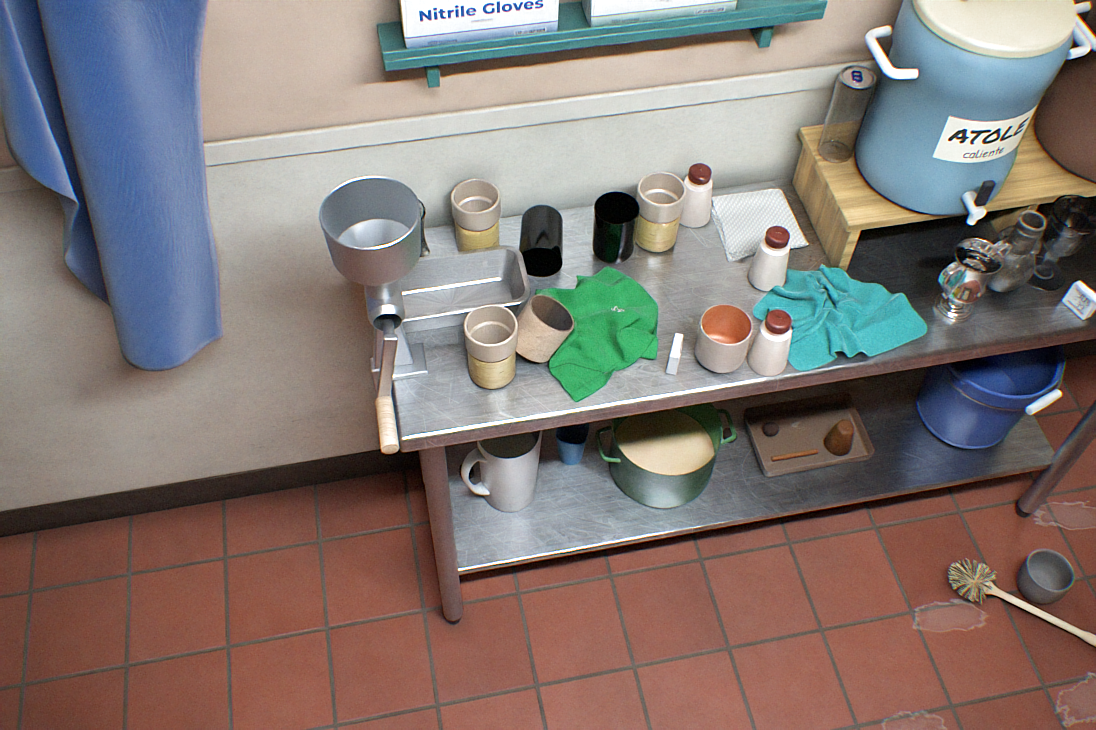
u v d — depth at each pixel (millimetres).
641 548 2380
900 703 2184
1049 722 2166
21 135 1340
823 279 1759
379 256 1366
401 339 1617
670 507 2188
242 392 2142
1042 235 1872
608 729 2144
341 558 2354
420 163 1755
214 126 1613
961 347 1725
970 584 2277
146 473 2298
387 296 1491
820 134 1826
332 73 1580
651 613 2290
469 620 2275
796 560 2369
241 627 2257
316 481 2451
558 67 1656
